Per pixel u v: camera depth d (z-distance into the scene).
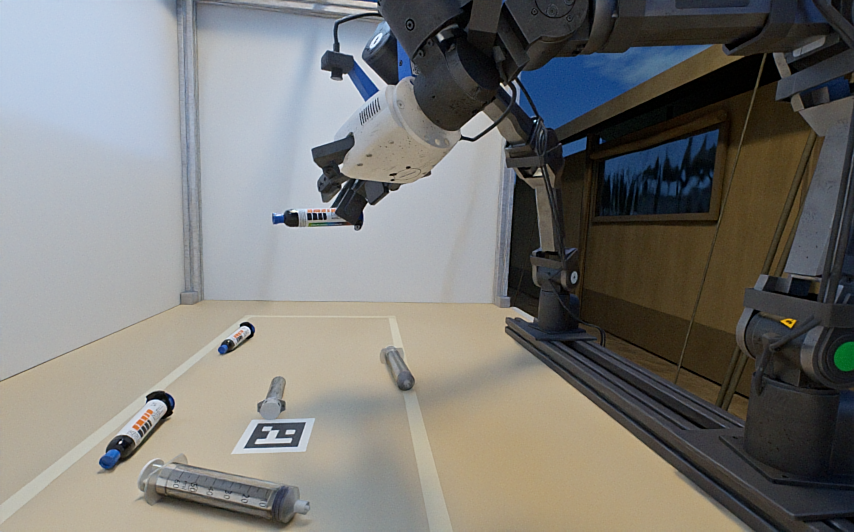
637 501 0.409
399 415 0.573
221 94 1.253
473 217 1.409
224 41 1.236
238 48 1.244
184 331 0.949
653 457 0.490
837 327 0.345
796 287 0.401
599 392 0.634
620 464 0.473
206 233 1.296
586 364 0.705
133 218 0.982
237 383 0.662
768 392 0.388
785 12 0.327
